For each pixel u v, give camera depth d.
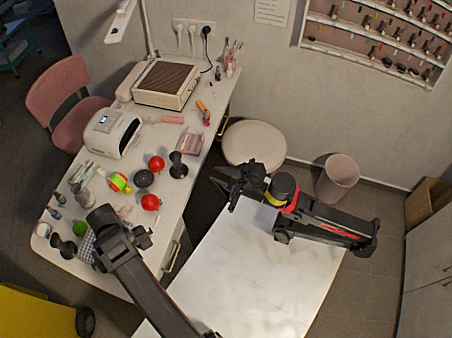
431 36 0.812
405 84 1.080
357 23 0.935
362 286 1.420
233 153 1.313
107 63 1.594
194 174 0.980
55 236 0.728
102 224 0.462
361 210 1.707
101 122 0.988
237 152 1.312
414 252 1.344
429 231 1.246
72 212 0.888
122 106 1.171
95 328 1.282
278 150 1.323
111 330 1.285
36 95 1.227
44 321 0.862
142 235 0.611
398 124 1.292
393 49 0.957
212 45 1.293
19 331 0.679
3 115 2.269
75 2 1.213
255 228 0.931
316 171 1.875
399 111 1.222
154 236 0.850
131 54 1.482
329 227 0.683
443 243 1.069
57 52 2.868
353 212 1.701
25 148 2.008
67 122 1.510
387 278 1.432
